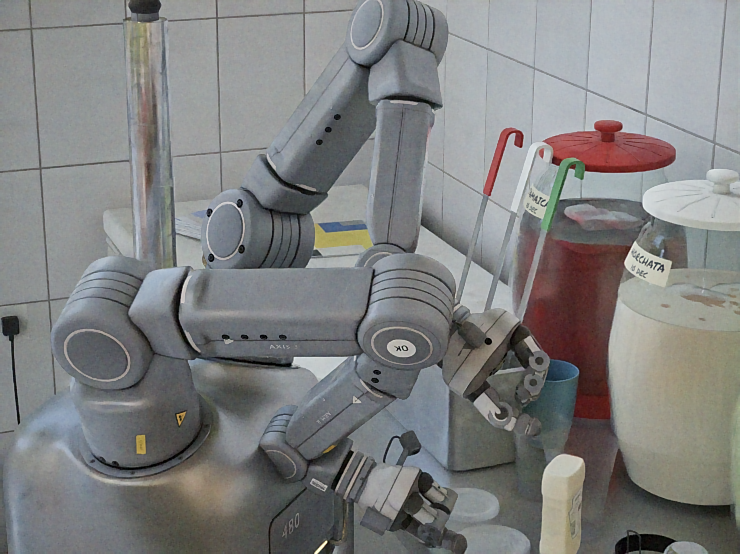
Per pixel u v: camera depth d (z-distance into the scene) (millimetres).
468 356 1728
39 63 3285
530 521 2084
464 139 3236
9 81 3274
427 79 1826
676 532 2059
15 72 3272
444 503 1838
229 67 3443
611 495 2158
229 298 1656
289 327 1636
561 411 2259
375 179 1784
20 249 3395
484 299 2838
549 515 1908
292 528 1897
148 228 1862
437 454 2244
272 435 1842
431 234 3212
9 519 1899
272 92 3499
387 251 1758
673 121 2484
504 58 3019
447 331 1615
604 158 2256
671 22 2457
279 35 3463
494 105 3085
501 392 2198
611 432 2353
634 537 2000
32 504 1860
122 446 1758
